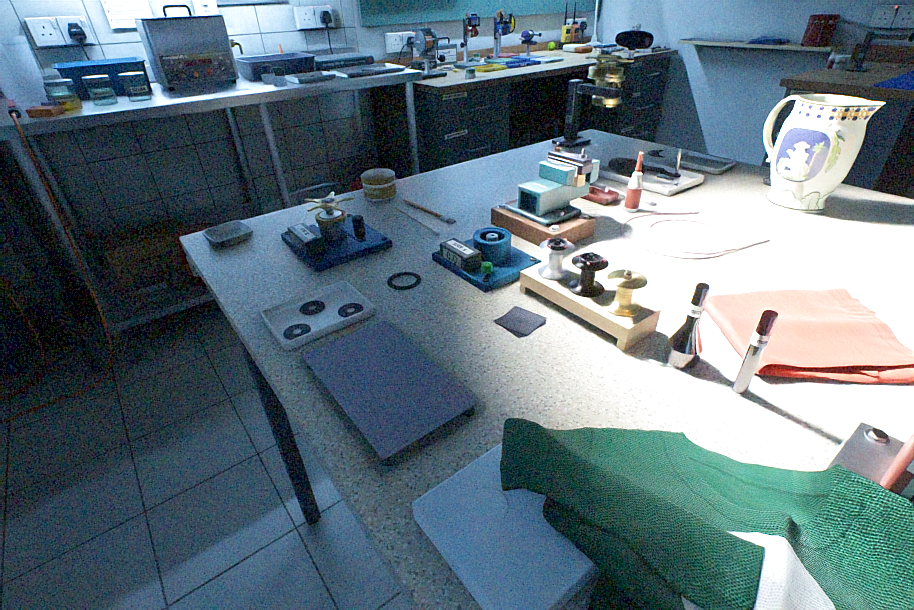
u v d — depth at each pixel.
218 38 1.696
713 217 0.781
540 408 0.435
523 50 2.919
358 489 0.369
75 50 1.716
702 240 0.712
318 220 0.698
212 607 1.047
